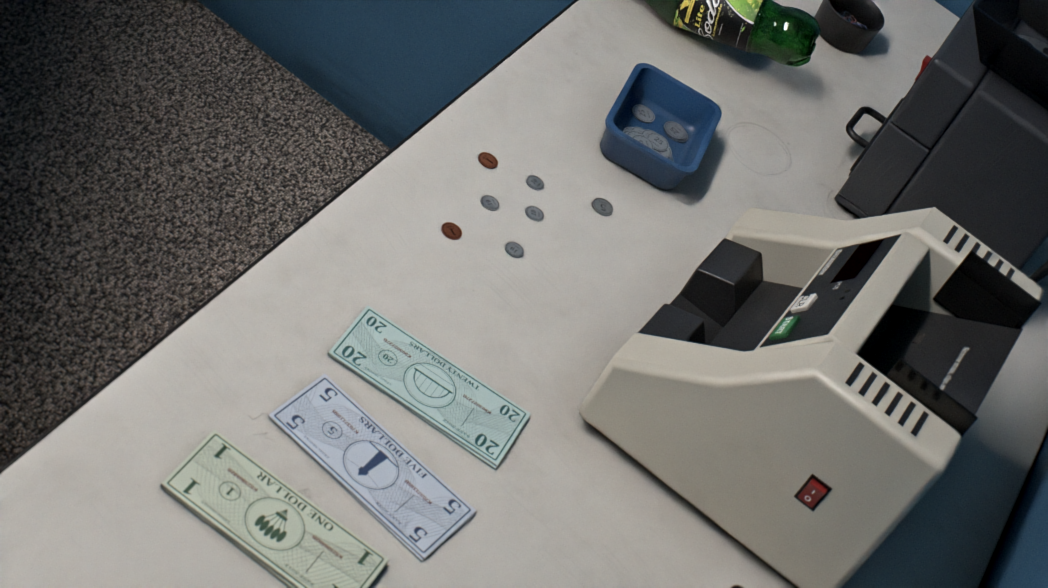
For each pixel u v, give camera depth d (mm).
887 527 1346
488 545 1326
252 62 2794
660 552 1391
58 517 1186
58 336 2244
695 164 1717
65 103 2554
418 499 1326
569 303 1560
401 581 1268
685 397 1392
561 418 1455
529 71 1783
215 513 1235
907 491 1325
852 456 1337
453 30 2647
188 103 2664
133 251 2404
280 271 1444
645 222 1686
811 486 1358
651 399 1408
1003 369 1747
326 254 1480
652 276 1633
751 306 1564
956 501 1577
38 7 2677
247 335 1379
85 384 2207
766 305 1564
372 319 1442
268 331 1391
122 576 1173
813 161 1875
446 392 1417
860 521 1355
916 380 1438
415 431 1379
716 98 1885
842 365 1343
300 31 2776
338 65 2768
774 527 1396
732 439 1385
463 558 1307
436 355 1442
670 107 1815
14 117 2490
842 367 1342
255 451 1300
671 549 1398
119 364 2253
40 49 2613
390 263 1504
